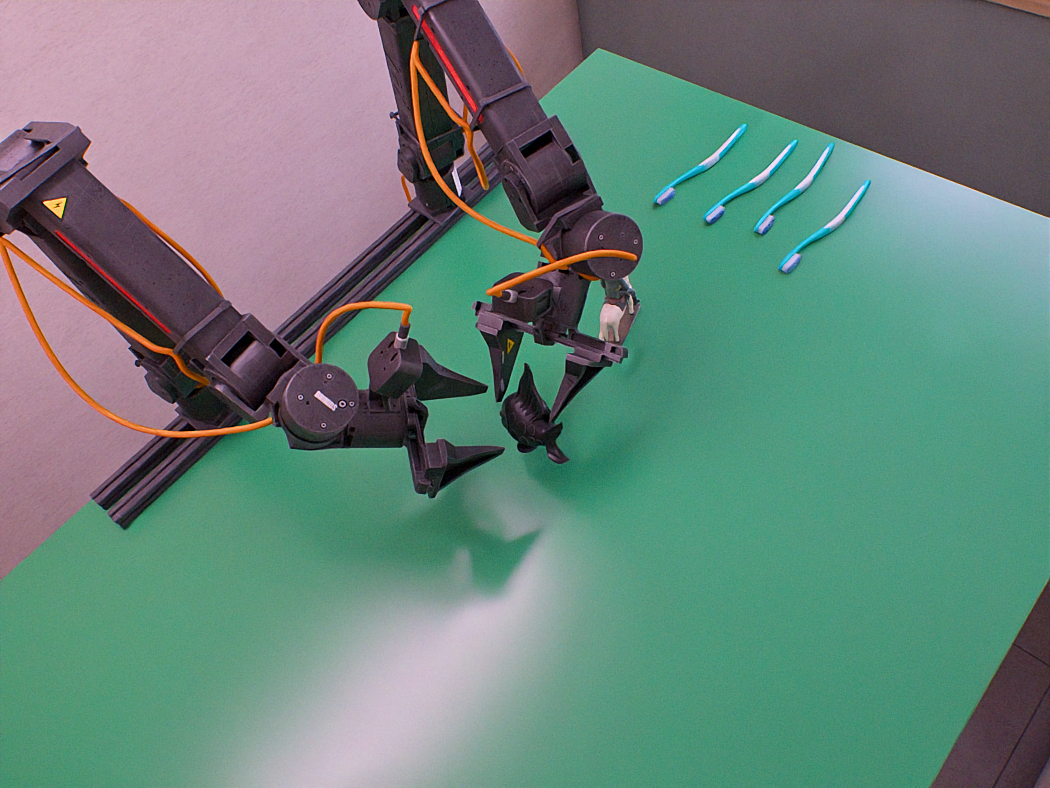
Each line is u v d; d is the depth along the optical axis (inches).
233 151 55.45
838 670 31.37
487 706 32.51
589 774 30.67
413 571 36.03
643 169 47.28
